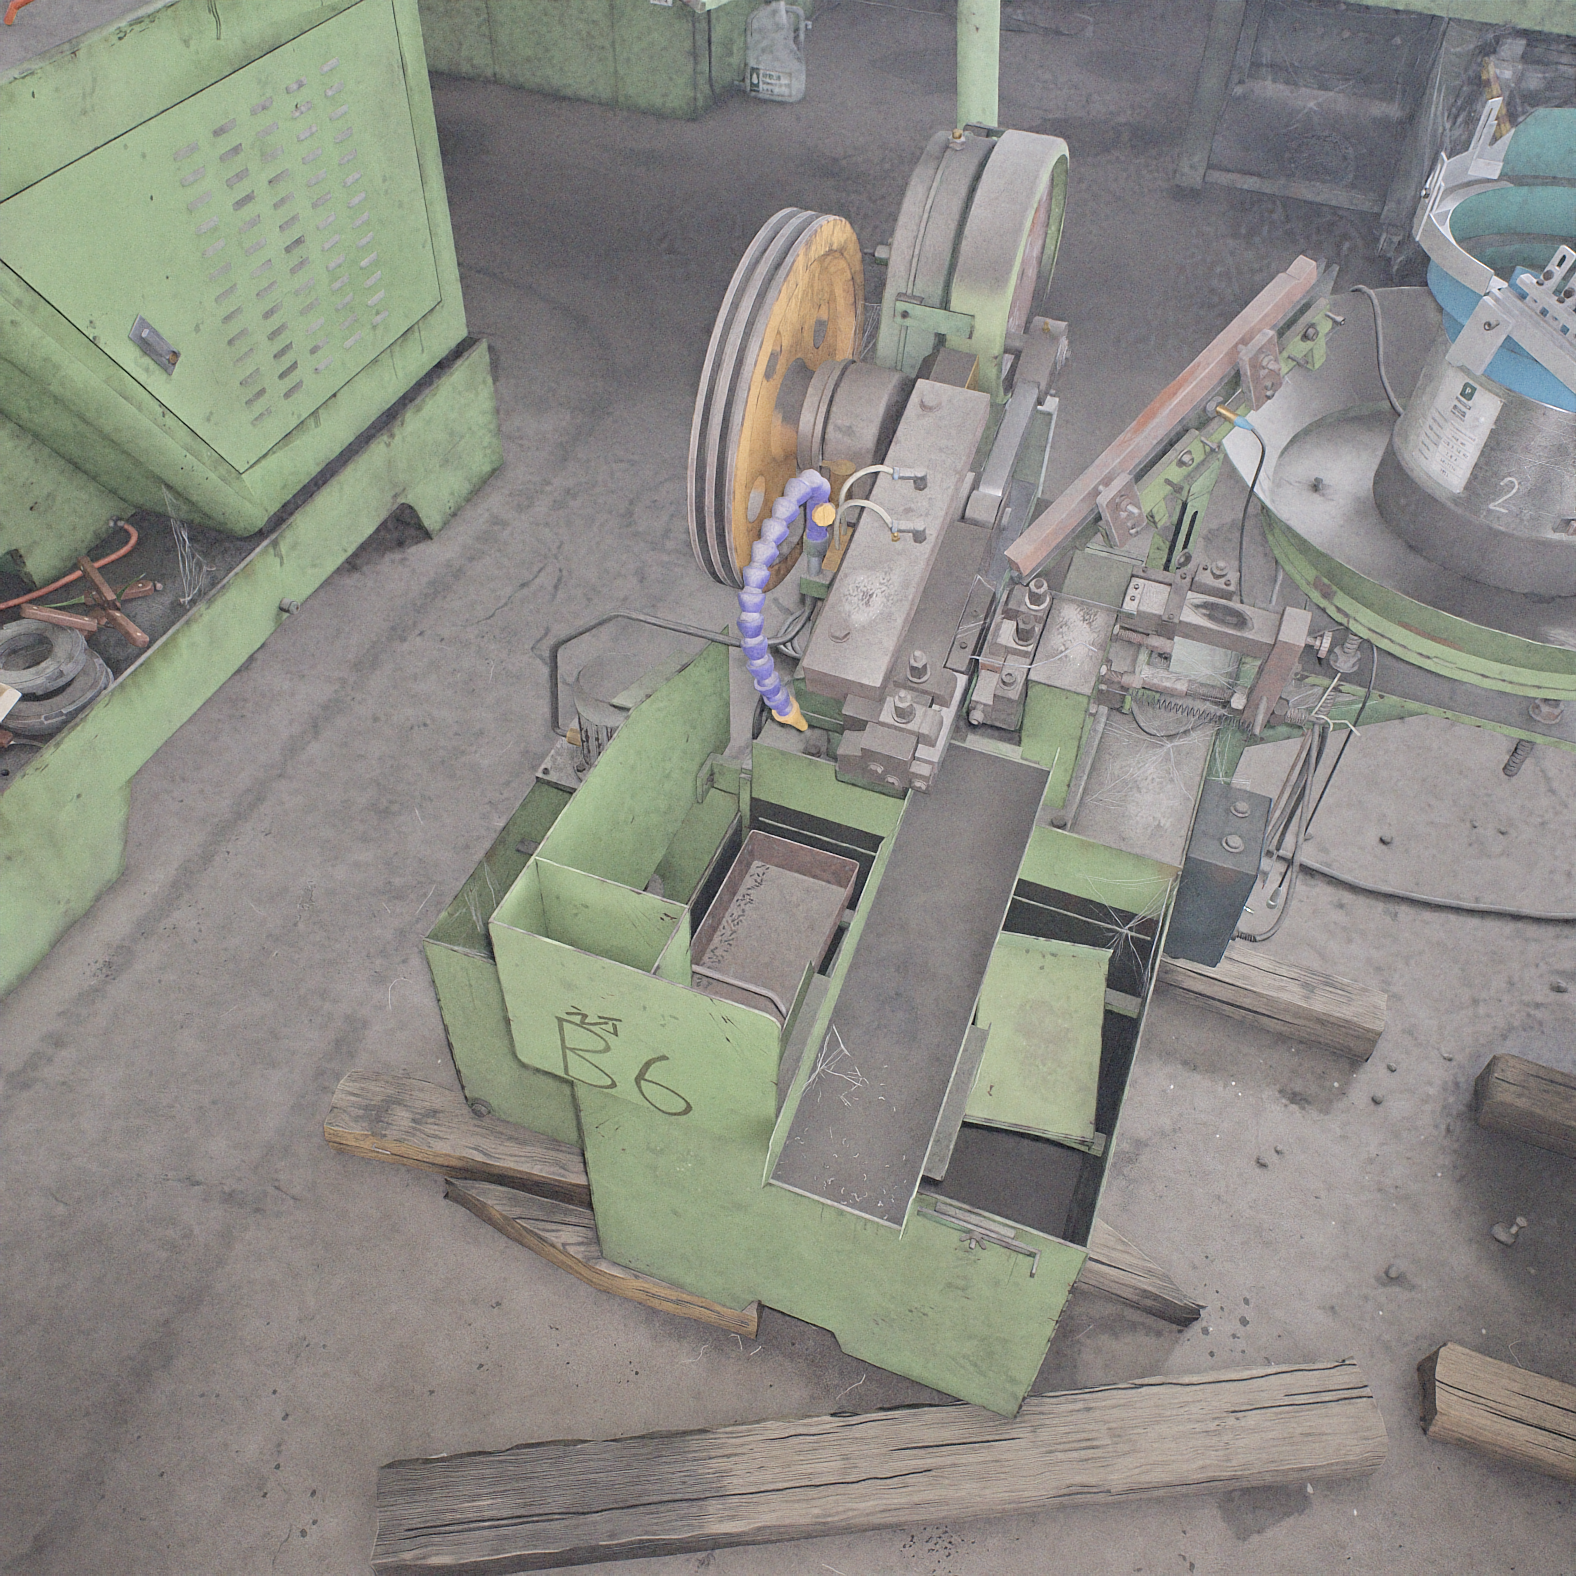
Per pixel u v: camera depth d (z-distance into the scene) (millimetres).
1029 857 1603
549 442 3089
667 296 3554
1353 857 2326
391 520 2877
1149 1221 1871
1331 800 2414
